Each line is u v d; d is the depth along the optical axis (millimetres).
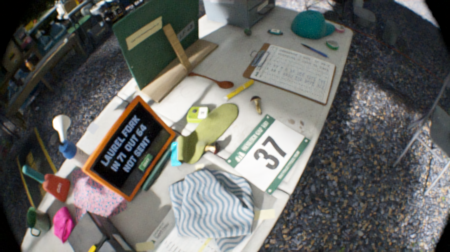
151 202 554
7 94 2727
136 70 663
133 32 535
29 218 474
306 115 636
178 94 741
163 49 721
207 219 498
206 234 483
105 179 482
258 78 725
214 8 899
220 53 829
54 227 503
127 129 517
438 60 1696
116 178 507
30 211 486
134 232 512
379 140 1308
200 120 651
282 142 597
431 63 1671
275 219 497
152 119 571
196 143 622
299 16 811
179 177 584
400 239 922
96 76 2109
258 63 766
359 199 1136
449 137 756
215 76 763
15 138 1898
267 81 714
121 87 1920
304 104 657
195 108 672
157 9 551
